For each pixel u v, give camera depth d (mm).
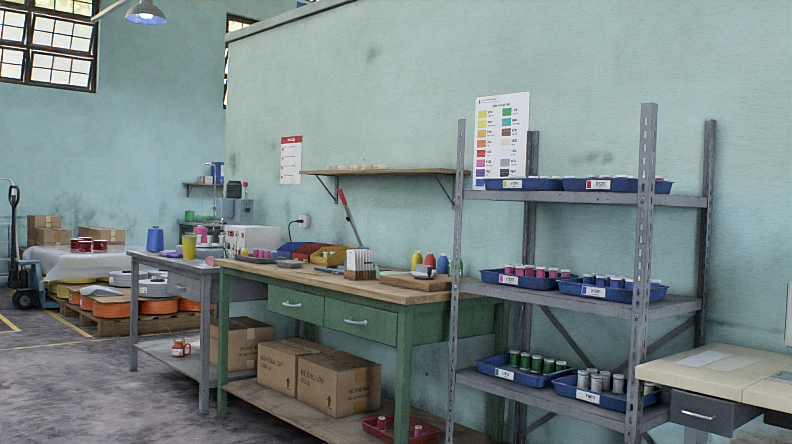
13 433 3095
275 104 4260
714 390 1636
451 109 3089
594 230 2519
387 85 3434
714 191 2176
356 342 3608
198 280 3554
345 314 2656
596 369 2301
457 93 3062
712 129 2156
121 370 4325
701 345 2173
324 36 3861
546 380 2288
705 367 1794
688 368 1781
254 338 3823
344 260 3116
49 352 4701
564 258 2619
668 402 2136
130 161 8751
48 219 7470
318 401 3114
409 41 3310
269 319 4291
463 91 3033
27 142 7892
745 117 2101
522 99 2778
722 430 1613
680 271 2262
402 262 3335
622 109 2433
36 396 3680
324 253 3448
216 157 9582
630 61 2409
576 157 2581
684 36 2254
